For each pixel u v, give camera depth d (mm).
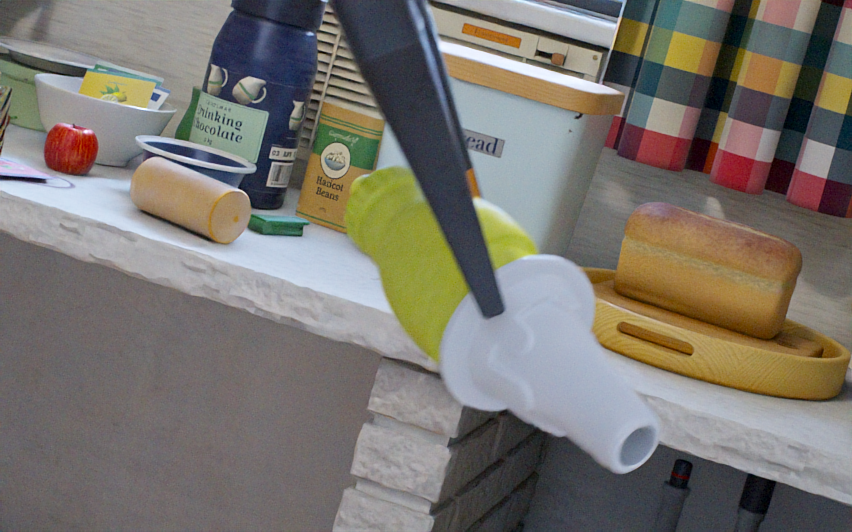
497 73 2164
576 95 2141
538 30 2525
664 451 2527
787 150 2427
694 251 2129
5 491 2801
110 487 2754
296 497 2676
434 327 533
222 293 2002
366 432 2008
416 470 1996
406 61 468
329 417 2652
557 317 509
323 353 2645
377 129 2341
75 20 2701
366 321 1962
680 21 2317
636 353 2037
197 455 2712
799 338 2219
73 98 2339
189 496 2721
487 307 505
